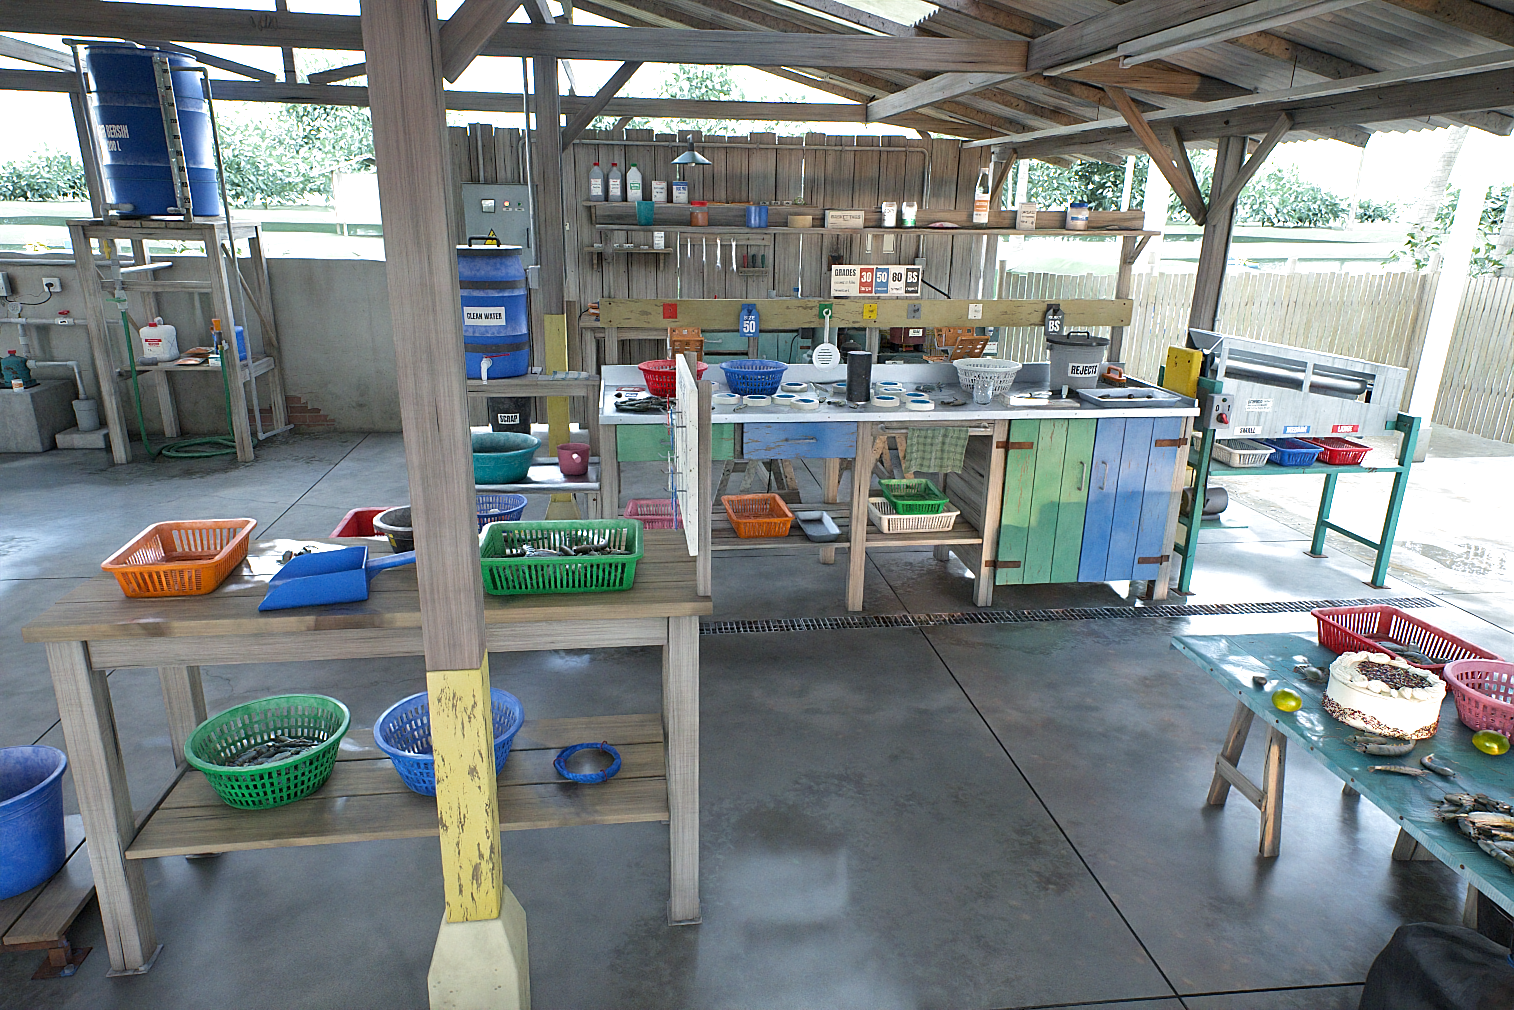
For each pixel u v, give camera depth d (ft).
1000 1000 6.901
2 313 21.290
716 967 7.139
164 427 22.052
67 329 21.531
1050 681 11.479
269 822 7.109
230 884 7.949
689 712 7.033
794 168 22.348
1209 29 9.544
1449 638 8.403
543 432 23.235
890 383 14.099
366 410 22.829
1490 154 19.826
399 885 7.942
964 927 7.574
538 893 7.863
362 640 6.598
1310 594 14.223
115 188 18.993
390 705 10.709
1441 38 10.414
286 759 7.054
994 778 9.524
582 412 23.407
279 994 6.880
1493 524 17.521
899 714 10.674
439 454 5.033
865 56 13.306
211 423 22.490
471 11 4.714
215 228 18.895
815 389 13.514
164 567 6.534
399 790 7.495
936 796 9.218
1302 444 14.214
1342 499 18.869
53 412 21.074
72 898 7.320
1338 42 11.292
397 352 4.854
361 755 7.954
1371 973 6.507
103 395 19.534
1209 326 14.999
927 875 8.142
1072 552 13.429
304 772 7.364
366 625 6.471
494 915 5.904
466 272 12.532
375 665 11.610
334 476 19.321
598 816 7.207
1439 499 18.965
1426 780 6.803
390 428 23.019
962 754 9.925
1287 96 11.759
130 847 6.841
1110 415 12.849
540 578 6.750
